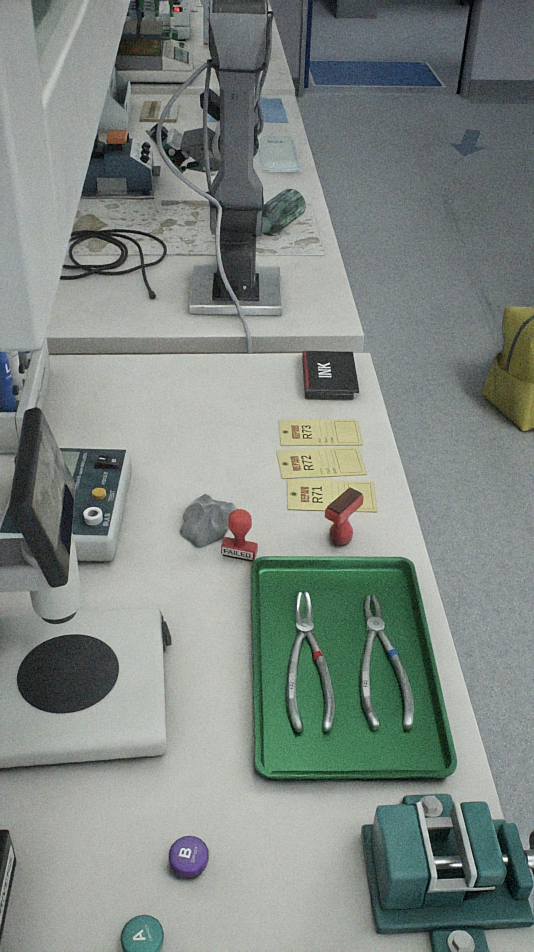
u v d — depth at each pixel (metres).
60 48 0.302
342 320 1.513
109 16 0.446
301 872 0.767
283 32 5.310
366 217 4.130
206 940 0.721
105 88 0.422
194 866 0.748
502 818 0.811
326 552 1.074
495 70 5.509
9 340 0.244
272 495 1.153
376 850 0.748
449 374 3.101
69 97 0.305
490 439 2.812
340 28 6.938
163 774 0.836
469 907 0.735
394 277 3.664
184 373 1.372
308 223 1.813
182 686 0.915
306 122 5.162
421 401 2.967
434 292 3.571
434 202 4.290
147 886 0.754
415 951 0.719
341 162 4.674
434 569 2.357
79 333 1.456
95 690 0.865
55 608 0.798
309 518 1.120
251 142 1.388
